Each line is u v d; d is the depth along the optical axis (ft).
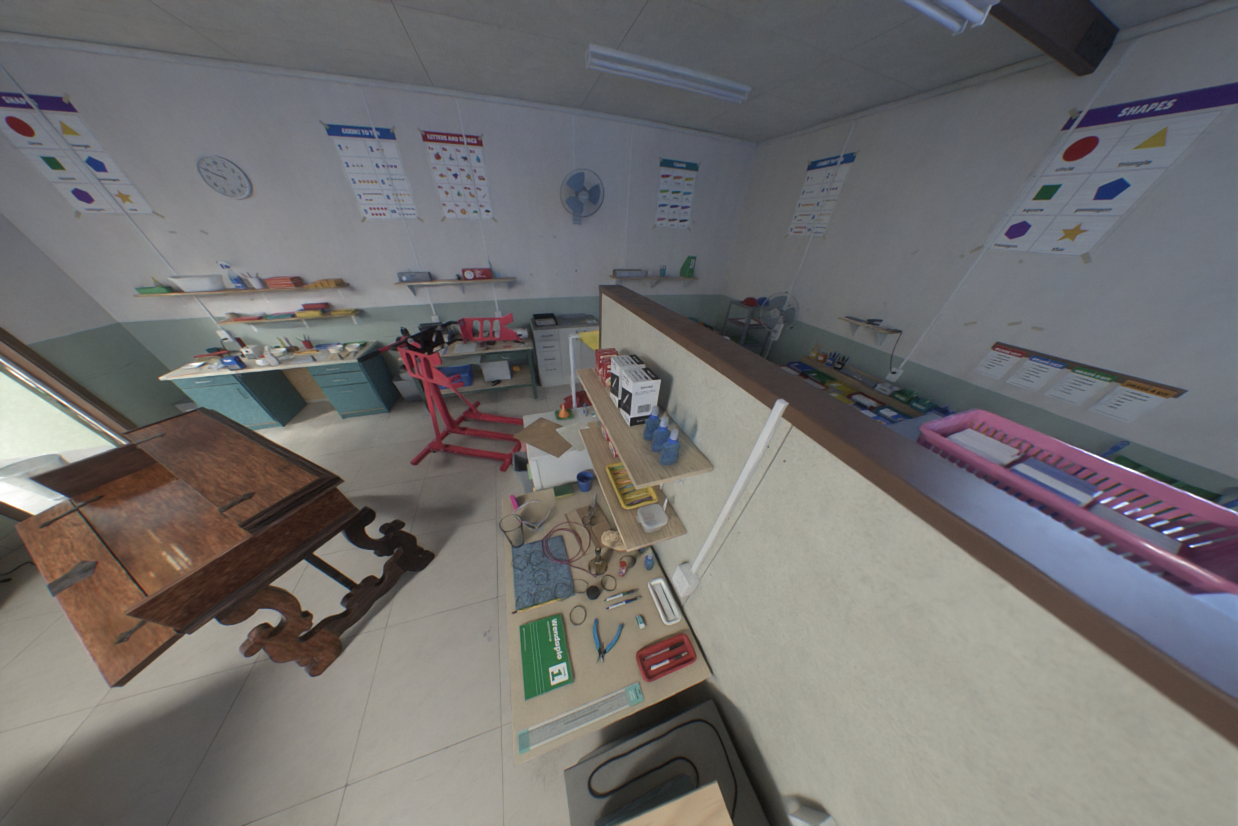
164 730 3.452
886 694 1.138
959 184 5.607
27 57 4.796
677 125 8.801
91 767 3.137
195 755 3.301
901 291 6.967
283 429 9.105
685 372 2.336
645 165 9.352
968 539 0.824
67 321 6.474
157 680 3.854
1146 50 3.589
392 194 7.818
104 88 5.267
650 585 3.392
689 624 3.136
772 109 7.219
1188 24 3.311
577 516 4.240
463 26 4.640
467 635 4.686
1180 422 3.883
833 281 8.545
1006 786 0.807
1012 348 5.355
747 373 1.700
